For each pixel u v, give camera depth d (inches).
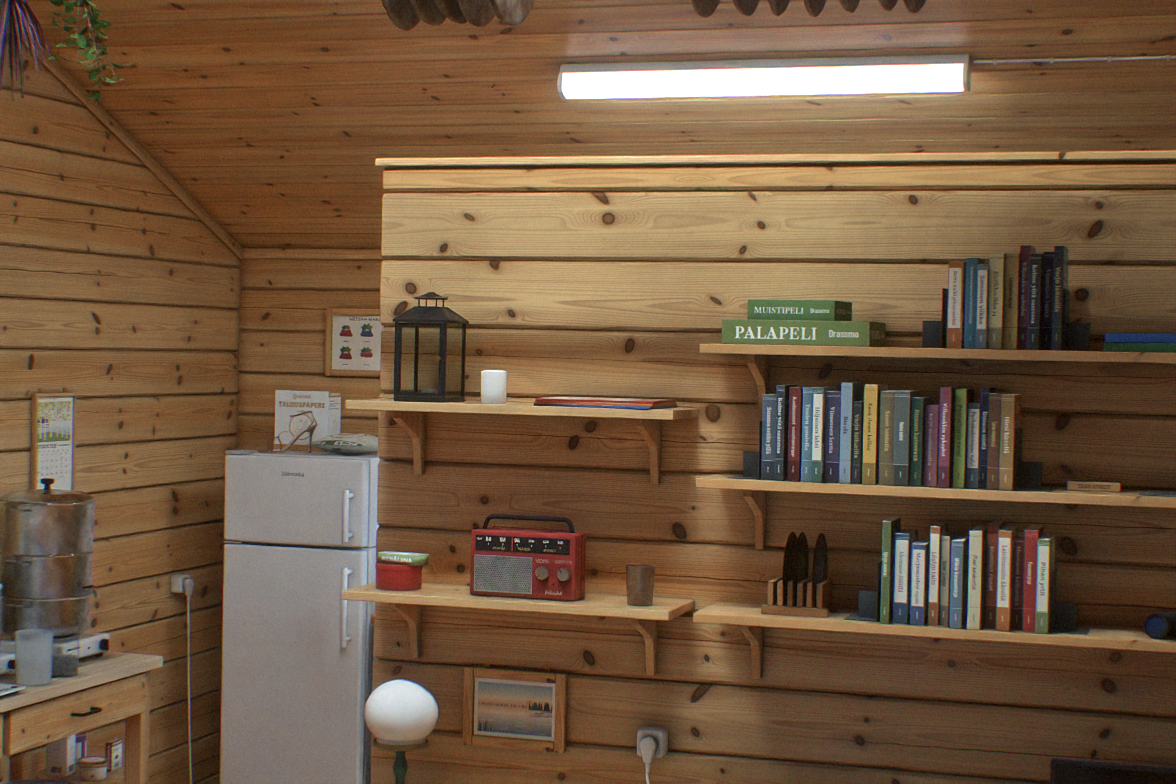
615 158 183.11
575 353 185.05
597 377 184.43
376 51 240.81
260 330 304.32
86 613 233.85
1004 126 237.21
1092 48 218.32
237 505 278.76
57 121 255.91
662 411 173.17
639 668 183.59
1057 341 163.44
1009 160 172.33
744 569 180.42
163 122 267.14
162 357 283.00
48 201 254.44
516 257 186.82
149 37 245.27
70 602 231.16
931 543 167.35
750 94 231.19
